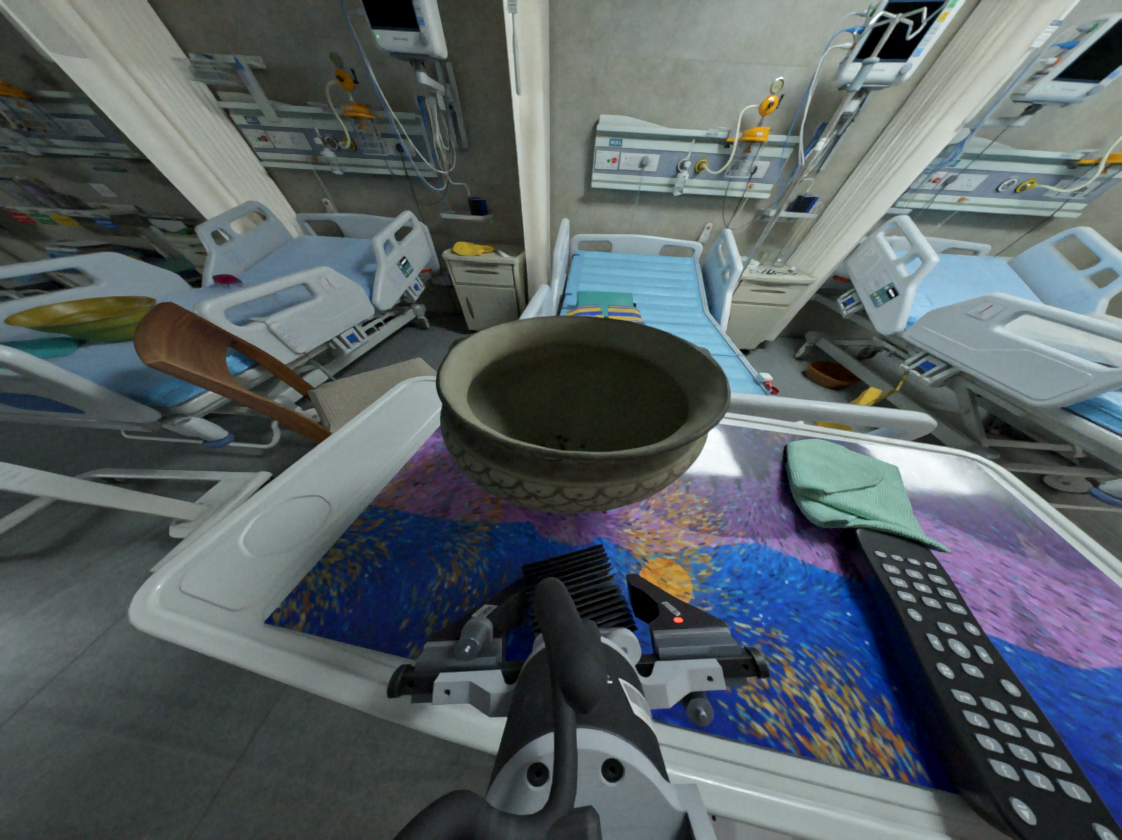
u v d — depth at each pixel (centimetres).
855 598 23.5
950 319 119.5
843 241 158.7
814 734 17.5
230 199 160.1
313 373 139.9
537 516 27.8
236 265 160.0
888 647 21.0
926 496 32.0
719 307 151.3
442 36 110.3
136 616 20.3
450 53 131.9
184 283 140.5
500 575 23.5
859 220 150.0
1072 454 123.8
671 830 6.8
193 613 20.9
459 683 12.2
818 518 26.7
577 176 168.5
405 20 103.6
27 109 151.2
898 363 229.5
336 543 24.9
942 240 172.5
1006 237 180.3
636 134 148.4
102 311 100.6
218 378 59.9
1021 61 100.7
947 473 34.9
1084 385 85.7
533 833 5.5
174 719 66.0
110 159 169.9
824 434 40.1
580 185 172.2
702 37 123.3
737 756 16.8
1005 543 28.0
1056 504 115.9
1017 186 154.8
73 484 69.1
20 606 80.8
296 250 174.8
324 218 185.8
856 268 165.0
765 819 15.0
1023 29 100.5
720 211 178.9
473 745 16.5
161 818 56.1
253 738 64.4
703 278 178.3
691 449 17.2
